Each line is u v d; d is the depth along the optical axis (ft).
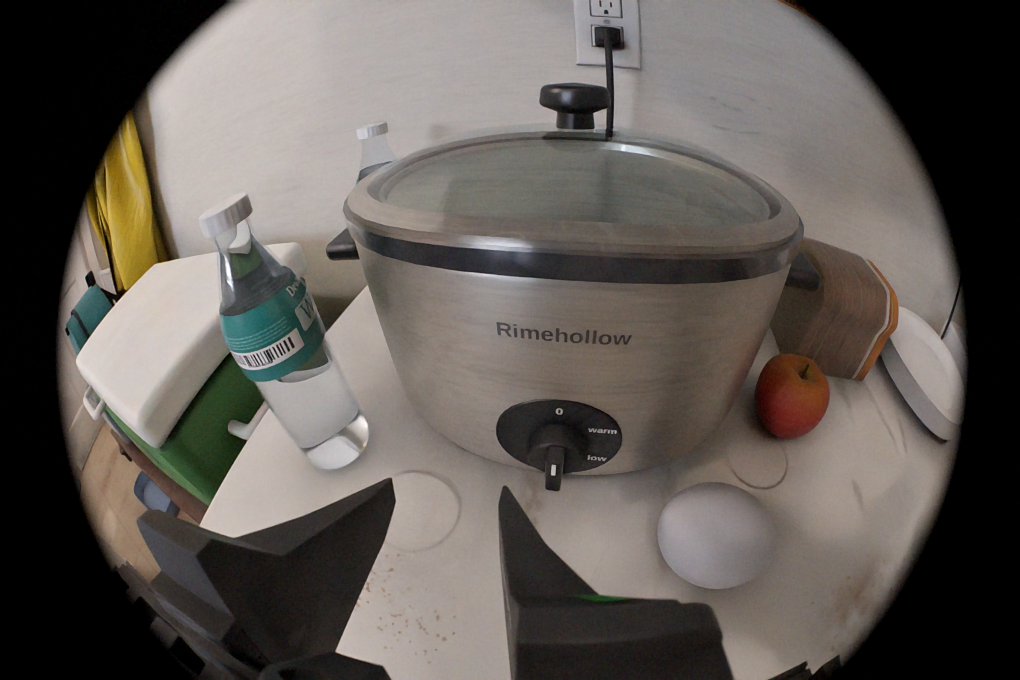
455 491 0.840
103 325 1.254
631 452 0.714
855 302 0.777
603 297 0.476
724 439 0.882
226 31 0.903
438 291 0.543
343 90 1.241
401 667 0.528
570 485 0.836
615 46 0.929
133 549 2.352
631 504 0.784
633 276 0.441
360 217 0.564
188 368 0.942
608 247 0.432
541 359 0.568
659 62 0.963
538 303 0.501
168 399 0.852
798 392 0.718
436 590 0.663
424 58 1.117
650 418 0.642
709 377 0.595
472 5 0.931
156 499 3.044
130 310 1.289
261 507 0.790
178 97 1.185
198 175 1.634
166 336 1.018
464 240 0.470
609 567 0.681
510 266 0.462
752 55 0.804
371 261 0.607
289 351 0.625
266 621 0.172
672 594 0.614
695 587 0.616
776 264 0.456
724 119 1.035
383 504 0.359
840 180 0.982
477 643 0.576
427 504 0.816
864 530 0.578
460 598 0.650
